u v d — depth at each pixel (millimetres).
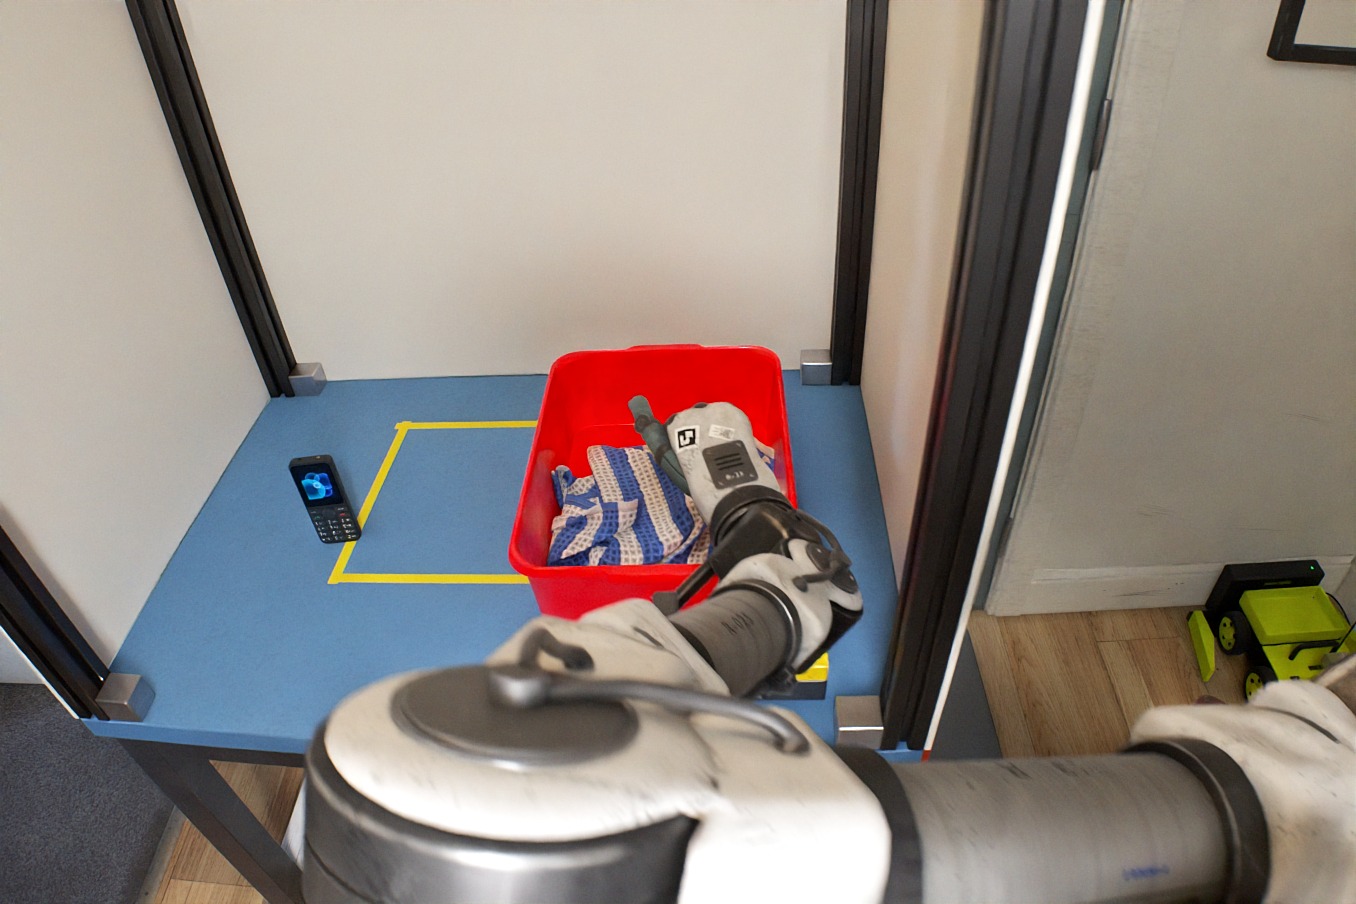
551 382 1038
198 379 1058
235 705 832
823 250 1099
